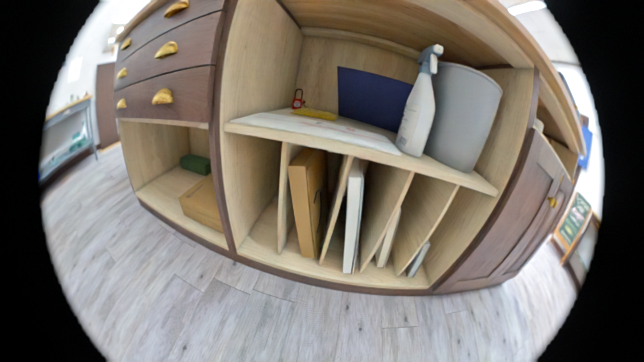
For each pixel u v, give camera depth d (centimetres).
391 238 45.8
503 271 36.8
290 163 40.1
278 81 51.5
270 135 31.1
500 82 25.0
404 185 34.7
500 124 27.9
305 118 48.6
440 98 30.9
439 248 48.1
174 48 20.5
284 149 35.0
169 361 12.0
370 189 65.6
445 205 35.1
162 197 57.9
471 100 24.8
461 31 21.8
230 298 40.8
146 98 27.1
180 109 27.6
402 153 33.0
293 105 65.5
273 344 31.1
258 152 52.6
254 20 25.9
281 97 58.6
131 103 28.2
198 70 23.5
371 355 30.3
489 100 22.6
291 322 39.0
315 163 47.6
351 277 48.0
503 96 25.1
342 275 48.3
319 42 59.5
